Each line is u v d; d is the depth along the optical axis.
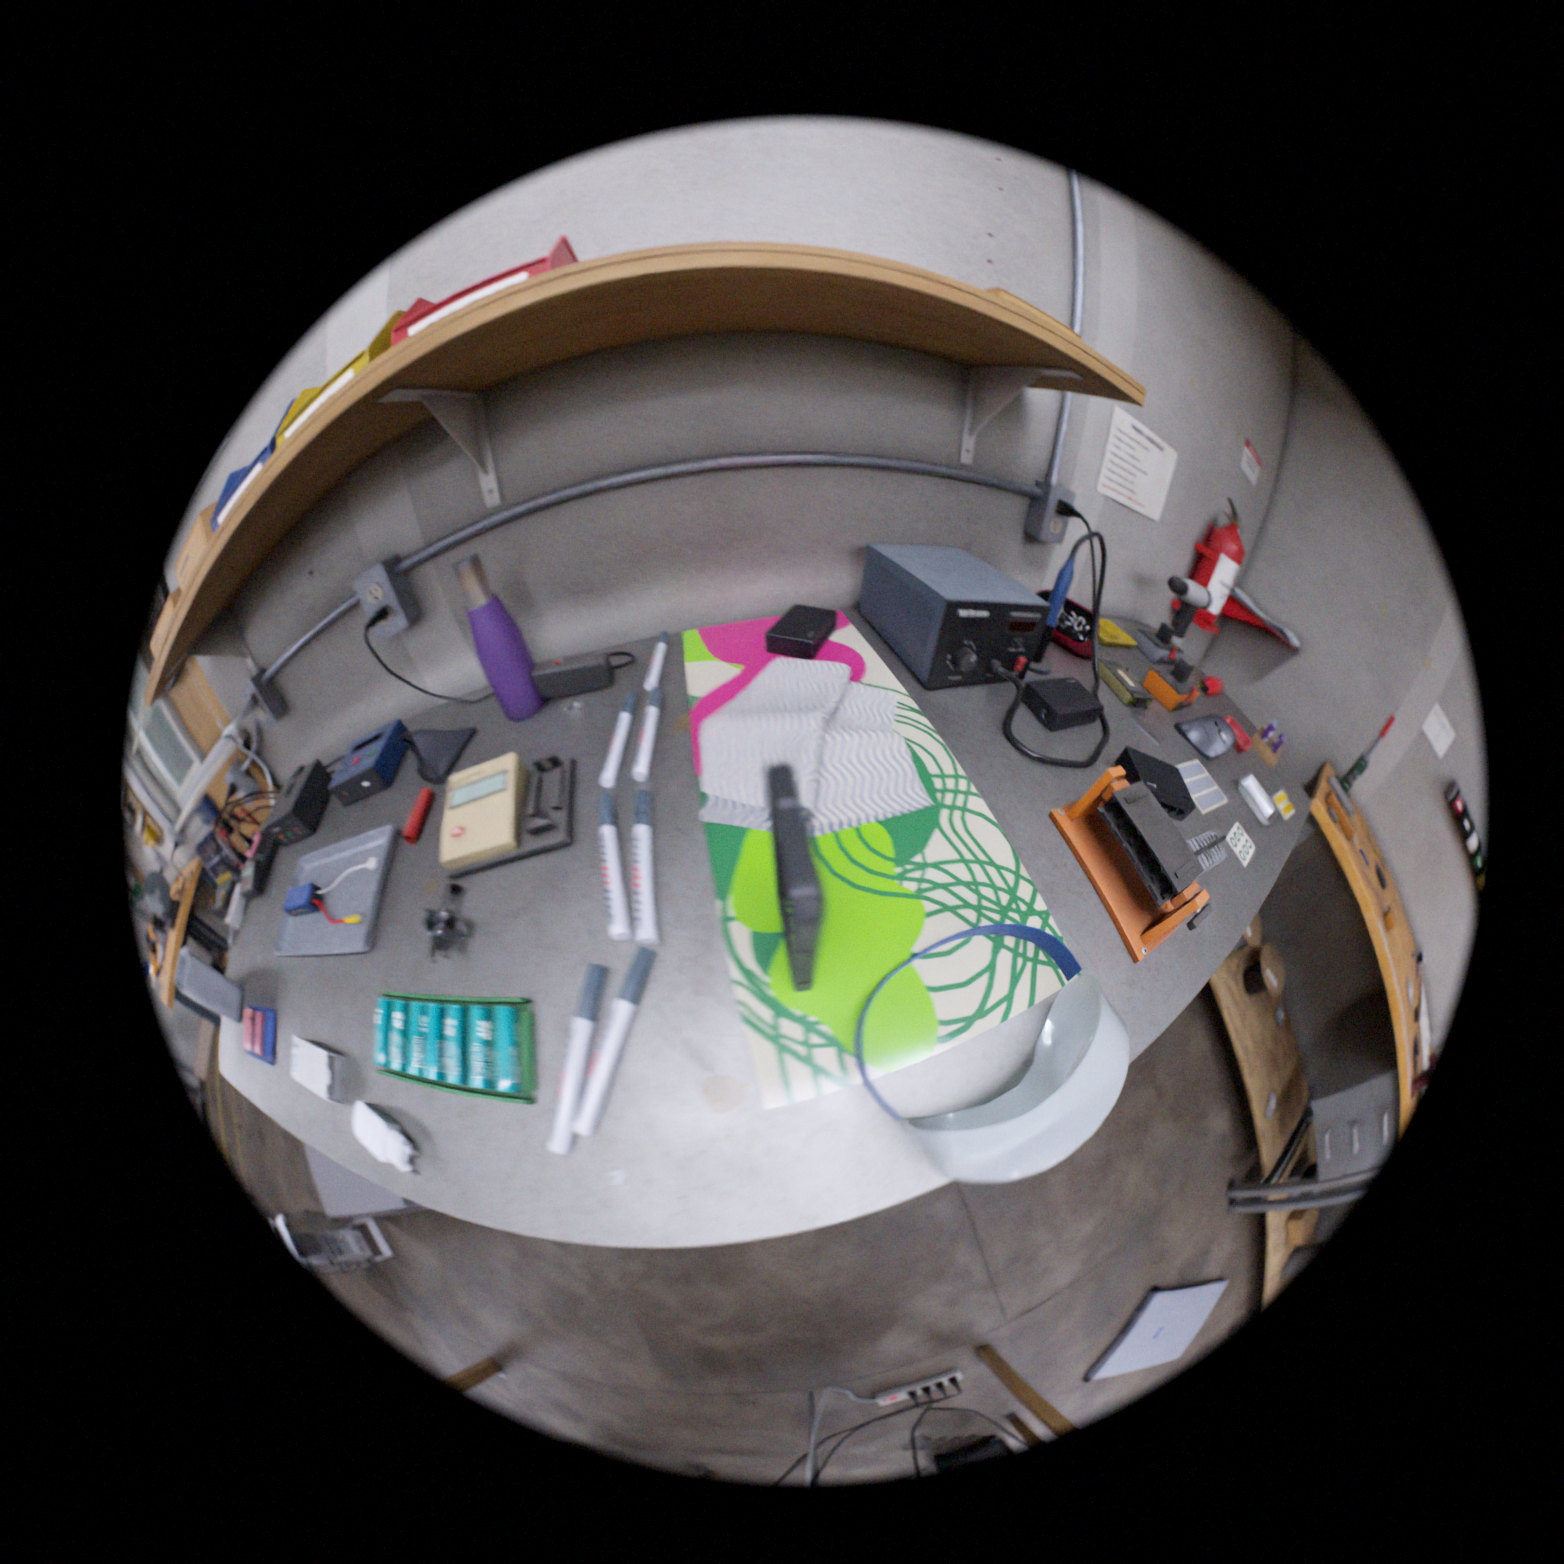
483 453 0.243
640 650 0.518
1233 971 0.779
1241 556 0.467
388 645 0.359
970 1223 0.581
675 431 0.331
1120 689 0.482
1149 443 0.363
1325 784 0.418
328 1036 0.138
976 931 0.257
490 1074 0.173
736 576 0.527
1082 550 0.594
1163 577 0.673
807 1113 0.195
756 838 0.321
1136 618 0.783
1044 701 0.415
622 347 0.211
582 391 0.242
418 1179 0.097
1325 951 0.469
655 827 0.328
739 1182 0.163
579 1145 0.164
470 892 0.274
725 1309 0.404
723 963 0.257
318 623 0.233
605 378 0.239
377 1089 0.134
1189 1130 0.574
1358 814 0.350
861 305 0.158
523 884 0.285
